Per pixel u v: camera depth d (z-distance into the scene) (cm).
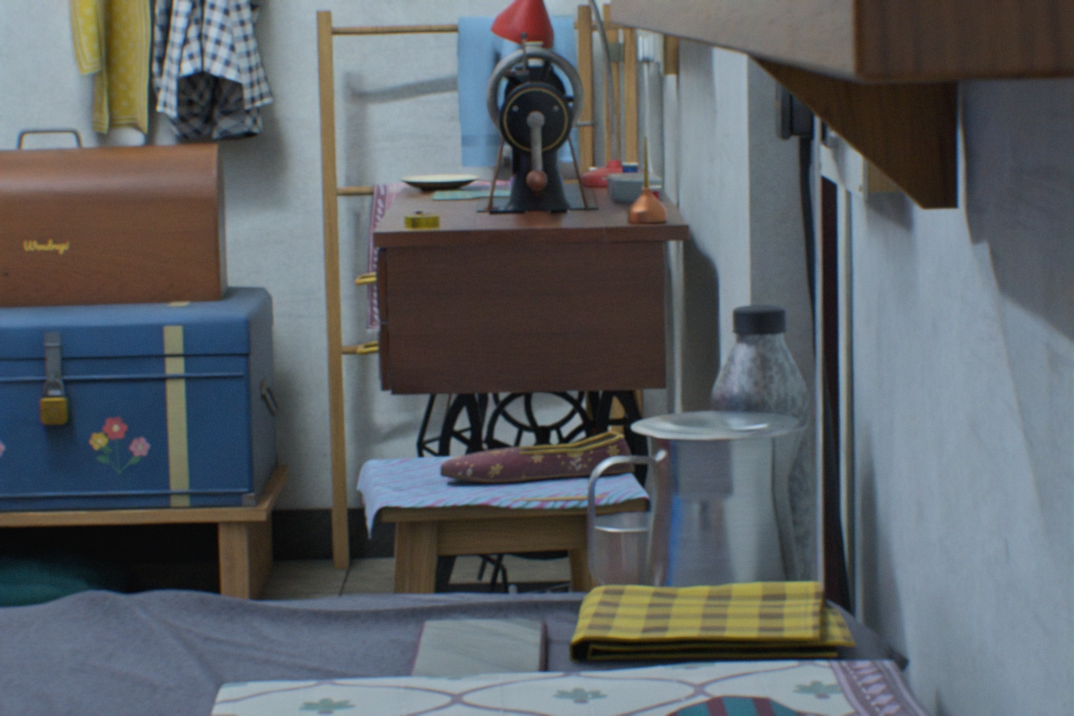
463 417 538.6
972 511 161.0
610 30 523.3
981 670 158.9
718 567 204.3
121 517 485.8
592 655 157.2
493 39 520.1
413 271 379.0
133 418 484.6
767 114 322.9
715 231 385.3
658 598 167.0
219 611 170.2
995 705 154.2
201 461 485.6
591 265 378.9
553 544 347.6
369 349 385.6
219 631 166.7
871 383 208.7
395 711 133.8
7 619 170.8
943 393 171.6
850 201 219.1
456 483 353.1
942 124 159.6
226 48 512.0
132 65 526.5
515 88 402.8
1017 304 144.3
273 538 540.3
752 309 217.4
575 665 156.0
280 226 533.9
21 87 530.4
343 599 174.5
